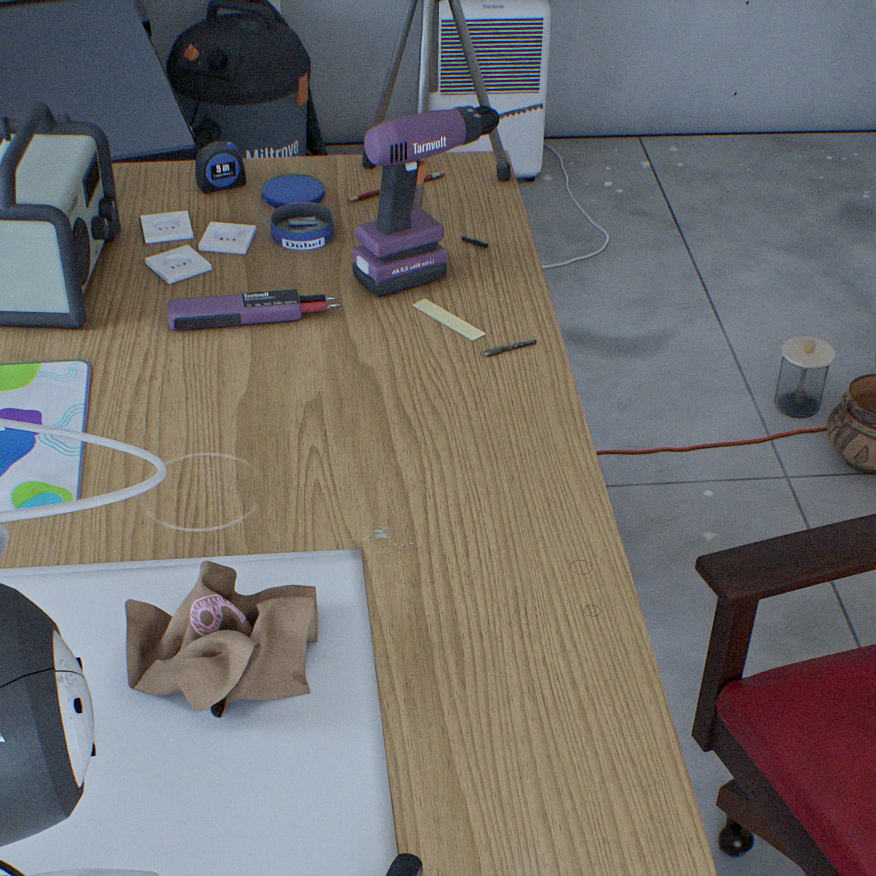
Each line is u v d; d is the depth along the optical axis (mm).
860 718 1889
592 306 3507
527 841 1412
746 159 4065
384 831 1415
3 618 601
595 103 4060
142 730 1499
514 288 2113
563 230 3759
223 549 1699
